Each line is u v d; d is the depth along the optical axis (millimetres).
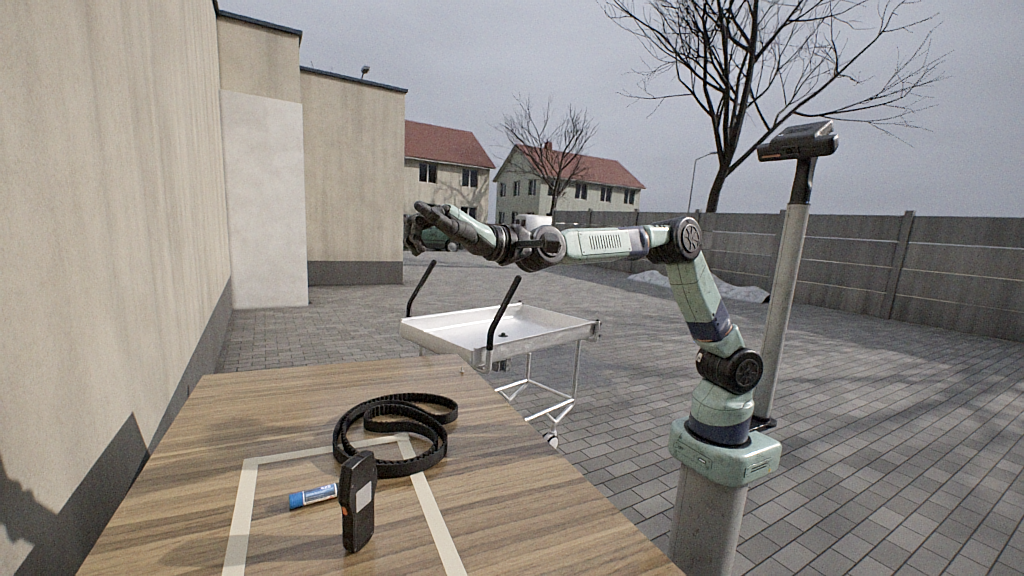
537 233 686
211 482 803
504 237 659
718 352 988
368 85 7009
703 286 935
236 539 669
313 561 638
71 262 939
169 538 662
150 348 1529
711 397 1045
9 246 711
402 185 7628
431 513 759
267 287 5353
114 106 1270
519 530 731
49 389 817
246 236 5125
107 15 1241
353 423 1067
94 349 1039
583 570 654
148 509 721
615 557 684
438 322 2271
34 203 797
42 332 803
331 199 7061
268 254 5286
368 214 7420
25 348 743
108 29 1245
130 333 1317
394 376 1397
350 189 7184
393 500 788
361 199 7309
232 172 4926
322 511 746
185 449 905
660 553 699
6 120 718
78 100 1015
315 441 972
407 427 1029
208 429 992
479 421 1121
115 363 1175
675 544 1151
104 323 1112
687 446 1068
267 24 4977
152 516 706
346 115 6927
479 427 1089
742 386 1004
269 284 5358
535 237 683
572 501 818
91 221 1060
